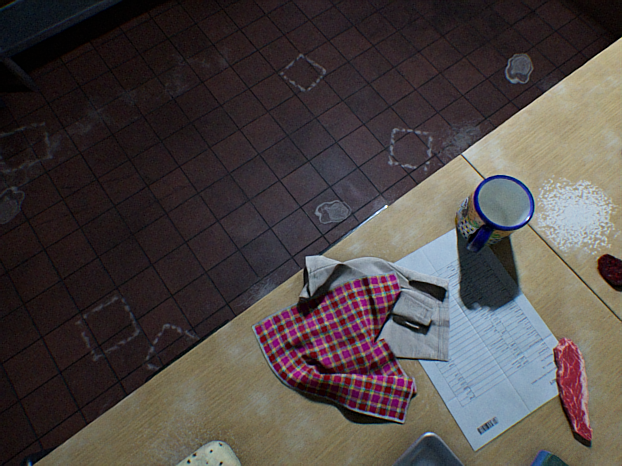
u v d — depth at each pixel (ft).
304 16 6.572
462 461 1.979
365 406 2.007
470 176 2.456
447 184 2.438
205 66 6.247
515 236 2.341
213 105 6.032
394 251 2.304
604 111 2.609
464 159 2.494
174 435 2.000
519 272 2.275
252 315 2.184
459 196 2.415
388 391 2.033
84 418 4.700
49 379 4.827
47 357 4.903
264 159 5.763
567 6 6.690
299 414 2.035
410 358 2.125
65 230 5.402
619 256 2.310
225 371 2.095
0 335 4.977
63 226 5.419
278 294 2.221
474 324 2.179
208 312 5.088
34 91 6.068
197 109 6.007
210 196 5.577
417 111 6.039
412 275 2.213
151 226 5.433
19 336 4.976
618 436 2.023
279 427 2.016
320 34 6.463
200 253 5.324
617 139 2.546
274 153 5.795
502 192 2.246
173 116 5.965
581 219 2.376
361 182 5.668
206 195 5.581
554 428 2.030
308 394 2.065
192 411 2.034
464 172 2.464
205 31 6.455
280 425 2.019
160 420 2.020
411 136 5.906
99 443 1.986
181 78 6.173
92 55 6.284
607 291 2.247
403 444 1.999
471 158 2.495
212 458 1.856
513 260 2.296
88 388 4.800
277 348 2.124
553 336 2.165
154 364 4.890
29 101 6.014
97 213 5.481
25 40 5.397
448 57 6.351
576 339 2.165
